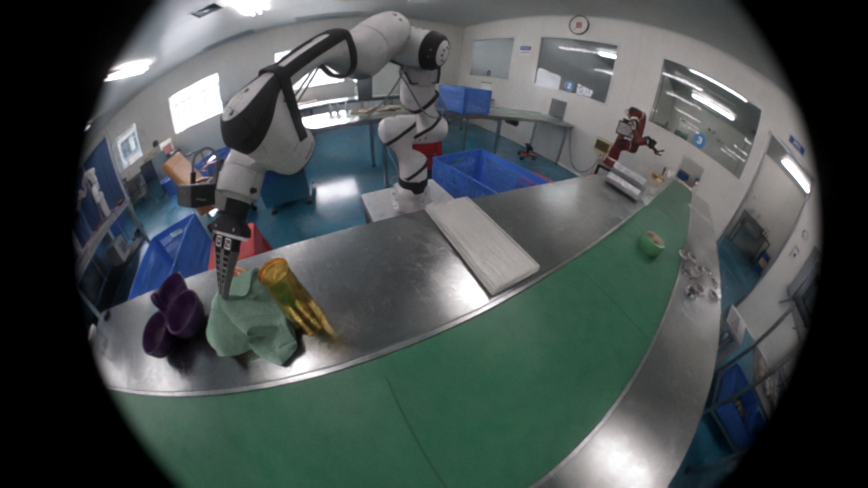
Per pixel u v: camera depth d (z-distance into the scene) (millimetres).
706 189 1359
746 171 749
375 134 3870
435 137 721
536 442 203
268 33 2214
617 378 267
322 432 190
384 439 203
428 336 342
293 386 232
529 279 456
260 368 237
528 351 326
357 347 311
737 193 939
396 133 666
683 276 473
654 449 129
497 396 266
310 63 208
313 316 303
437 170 1269
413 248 503
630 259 525
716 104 1641
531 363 308
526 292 426
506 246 505
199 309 233
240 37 1857
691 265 520
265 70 171
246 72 2488
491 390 274
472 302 403
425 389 271
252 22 1535
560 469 161
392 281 425
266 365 245
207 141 2730
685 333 310
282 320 289
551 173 3023
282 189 1649
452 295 413
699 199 1384
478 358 316
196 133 2421
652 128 1827
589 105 2552
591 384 267
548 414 237
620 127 1705
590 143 2791
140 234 1067
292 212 1793
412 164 759
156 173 1463
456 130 4424
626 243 586
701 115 2574
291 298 256
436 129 696
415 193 838
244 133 171
